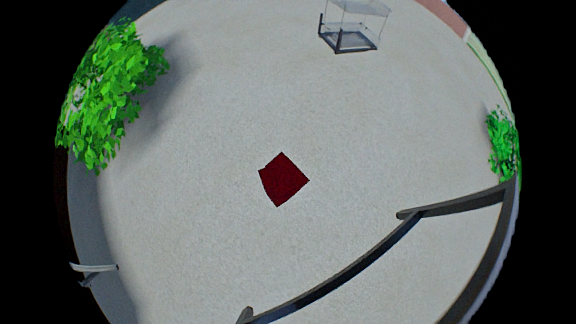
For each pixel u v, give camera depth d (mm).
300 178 979
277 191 960
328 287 624
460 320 84
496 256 111
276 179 973
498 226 167
